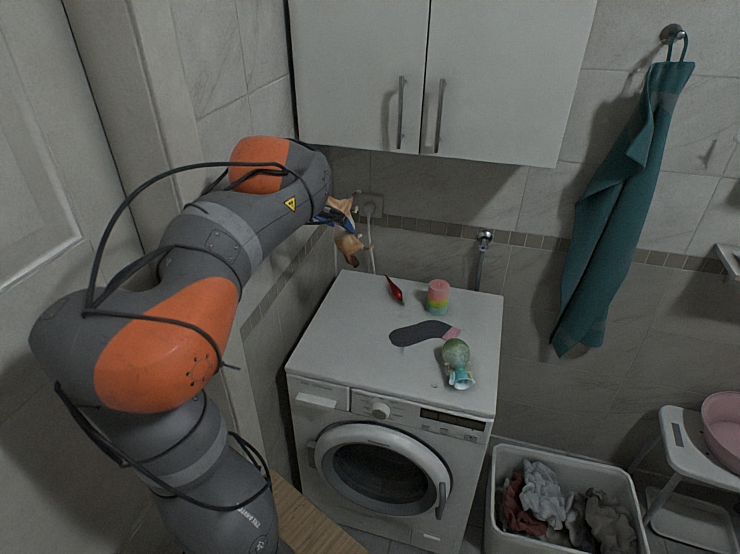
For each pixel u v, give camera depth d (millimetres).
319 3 1037
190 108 794
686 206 1333
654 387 1721
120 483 973
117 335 483
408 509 1500
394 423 1329
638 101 1129
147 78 705
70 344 487
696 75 1155
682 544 1735
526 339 1763
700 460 1501
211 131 886
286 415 1559
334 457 1504
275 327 1344
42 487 782
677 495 1859
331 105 1162
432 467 1331
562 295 1488
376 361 1338
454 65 1031
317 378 1306
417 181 1524
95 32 679
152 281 960
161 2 690
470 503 1447
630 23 1133
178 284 542
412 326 1457
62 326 497
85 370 480
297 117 1252
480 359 1345
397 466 1736
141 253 915
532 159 1098
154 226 869
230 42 898
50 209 718
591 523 1550
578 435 1972
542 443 2062
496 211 1505
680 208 1341
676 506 1850
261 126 1070
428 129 1127
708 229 1352
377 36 1042
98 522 928
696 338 1560
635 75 1190
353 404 1323
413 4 986
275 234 702
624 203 1251
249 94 998
